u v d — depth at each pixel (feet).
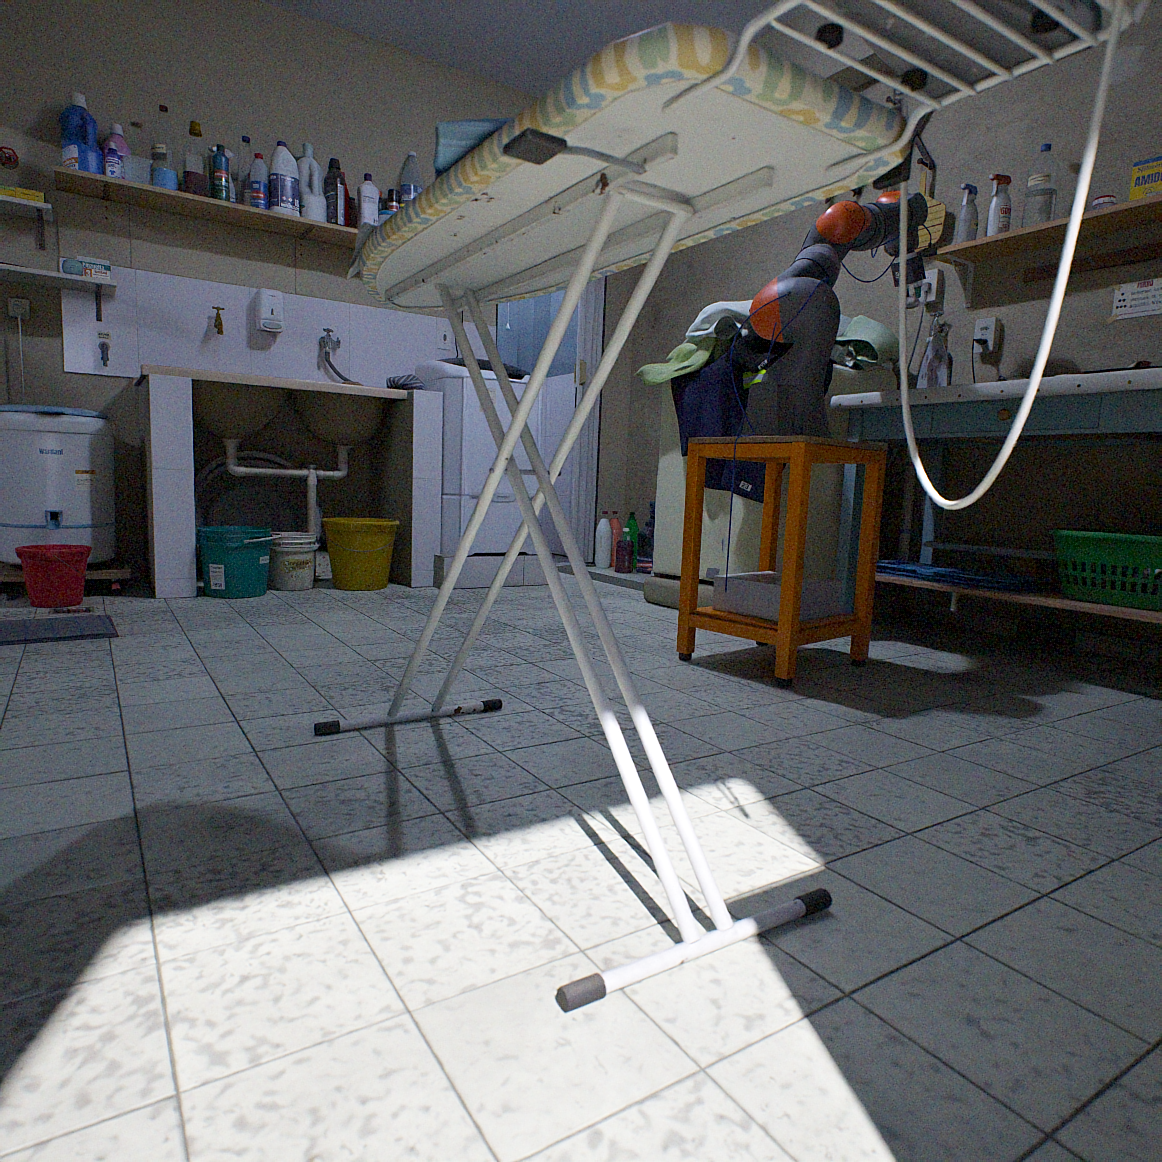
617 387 15.323
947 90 2.258
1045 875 3.447
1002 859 3.583
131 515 11.084
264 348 11.718
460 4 10.988
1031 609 9.055
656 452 14.859
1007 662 7.884
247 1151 1.893
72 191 10.166
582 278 3.013
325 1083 2.113
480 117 13.102
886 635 9.093
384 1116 2.012
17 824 3.534
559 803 4.001
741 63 2.010
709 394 9.619
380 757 4.549
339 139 11.939
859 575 7.304
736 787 4.309
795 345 6.851
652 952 2.765
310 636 7.770
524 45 11.957
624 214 3.214
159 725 4.948
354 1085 2.109
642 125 2.408
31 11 9.769
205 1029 2.296
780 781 4.424
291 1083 2.108
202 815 3.700
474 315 4.334
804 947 2.831
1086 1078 2.244
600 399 15.146
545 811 3.898
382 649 7.323
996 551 8.659
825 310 6.710
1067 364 8.630
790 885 3.271
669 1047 2.302
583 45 11.903
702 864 2.892
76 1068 2.130
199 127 10.367
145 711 5.215
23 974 2.509
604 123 2.405
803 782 4.425
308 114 11.653
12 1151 1.873
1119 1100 2.166
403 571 11.612
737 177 2.783
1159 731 5.696
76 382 10.526
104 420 9.642
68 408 9.299
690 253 13.835
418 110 12.529
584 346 14.973
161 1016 2.344
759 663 7.373
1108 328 8.274
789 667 6.510
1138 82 7.955
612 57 2.098
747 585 7.058
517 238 3.594
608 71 2.118
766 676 6.889
